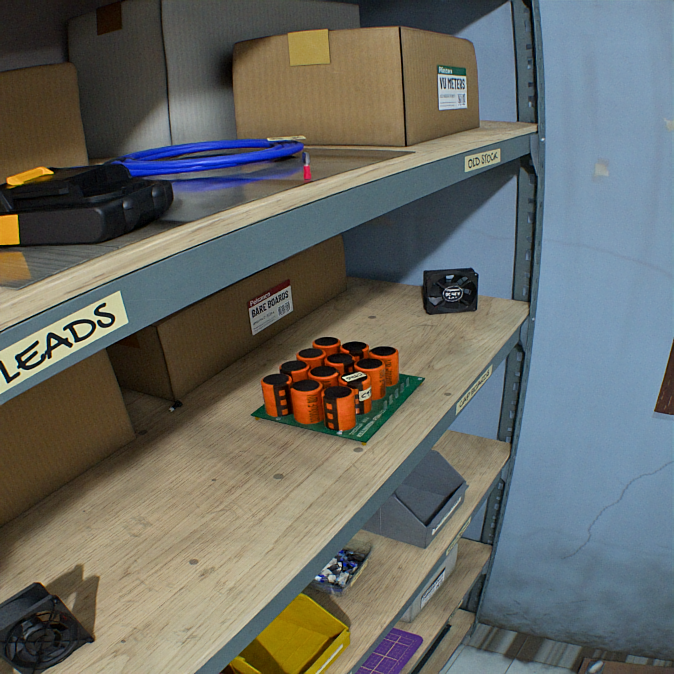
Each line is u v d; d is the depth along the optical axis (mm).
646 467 1197
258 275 930
